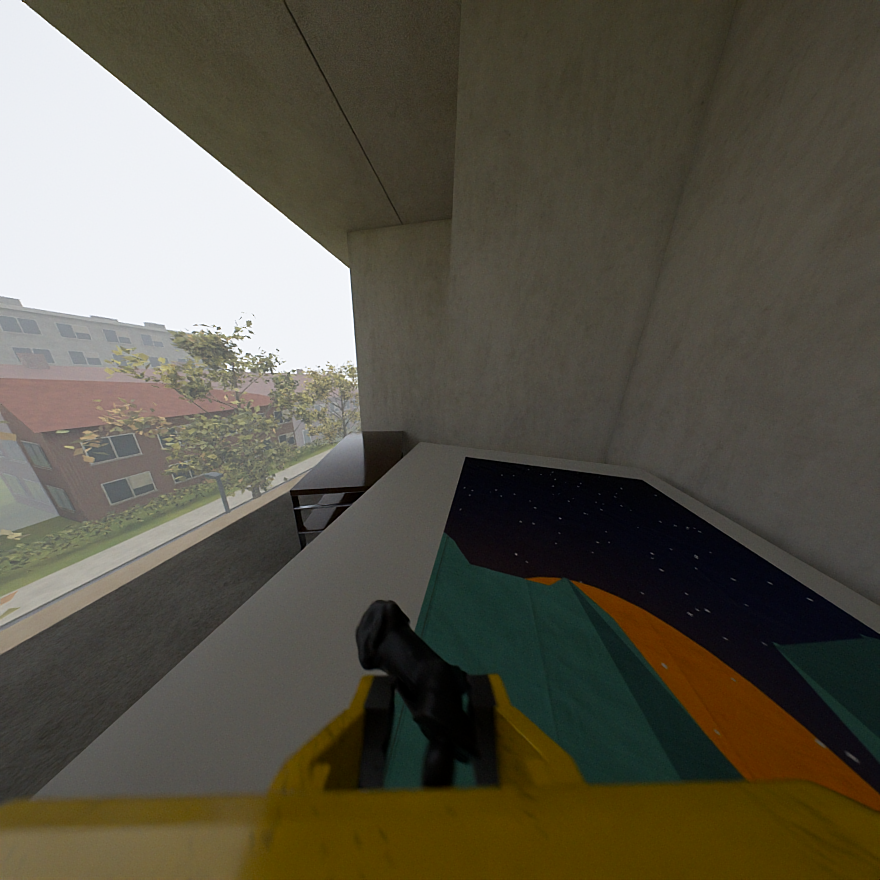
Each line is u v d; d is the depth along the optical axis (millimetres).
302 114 1055
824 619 247
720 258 550
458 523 385
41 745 555
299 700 171
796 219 415
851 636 231
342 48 836
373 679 79
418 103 994
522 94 714
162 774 137
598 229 759
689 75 621
